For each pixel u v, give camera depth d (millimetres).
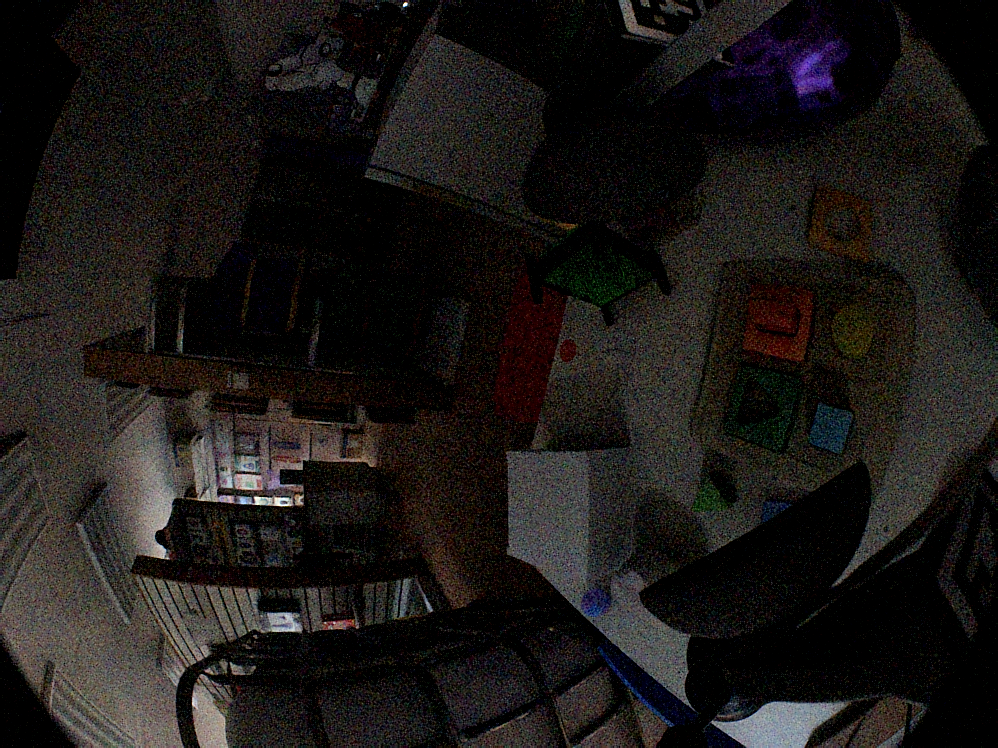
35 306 588
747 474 224
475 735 340
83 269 1055
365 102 1499
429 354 2273
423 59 469
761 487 210
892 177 90
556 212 74
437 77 517
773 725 101
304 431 4157
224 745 1544
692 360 286
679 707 215
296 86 1237
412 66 532
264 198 2983
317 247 3684
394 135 657
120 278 1636
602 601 305
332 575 1830
